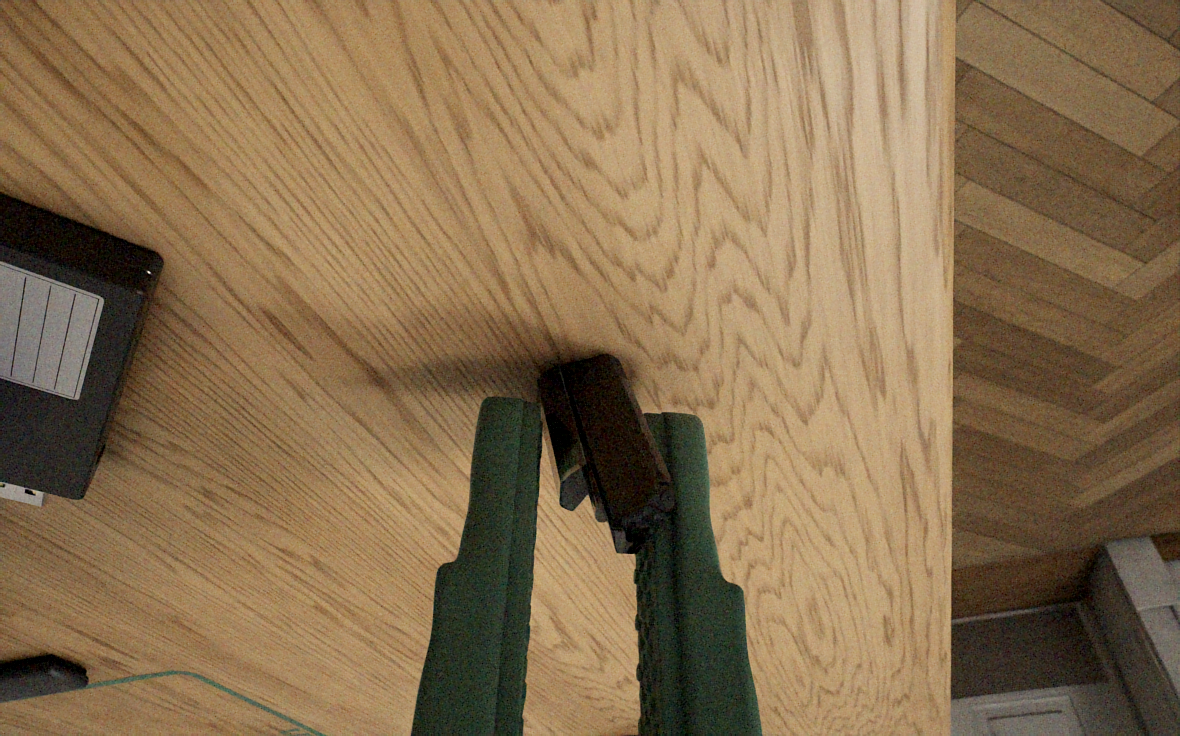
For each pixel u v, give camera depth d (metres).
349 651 0.268
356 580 0.227
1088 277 1.387
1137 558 2.089
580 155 0.120
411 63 0.108
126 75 0.108
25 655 0.265
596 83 0.111
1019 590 2.358
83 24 0.103
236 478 0.185
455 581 0.117
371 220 0.128
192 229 0.129
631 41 0.106
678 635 0.116
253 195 0.124
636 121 0.115
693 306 0.145
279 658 0.271
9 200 0.122
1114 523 2.065
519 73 0.109
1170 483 1.918
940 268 0.139
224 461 0.180
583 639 0.264
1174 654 1.941
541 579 0.229
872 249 0.135
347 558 0.217
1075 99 1.121
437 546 0.212
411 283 0.139
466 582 0.117
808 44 0.107
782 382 0.162
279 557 0.216
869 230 0.132
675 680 0.112
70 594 0.230
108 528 0.202
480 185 0.123
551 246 0.133
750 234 0.132
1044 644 2.378
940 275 0.140
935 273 0.140
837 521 0.206
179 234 0.130
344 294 0.141
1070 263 1.361
